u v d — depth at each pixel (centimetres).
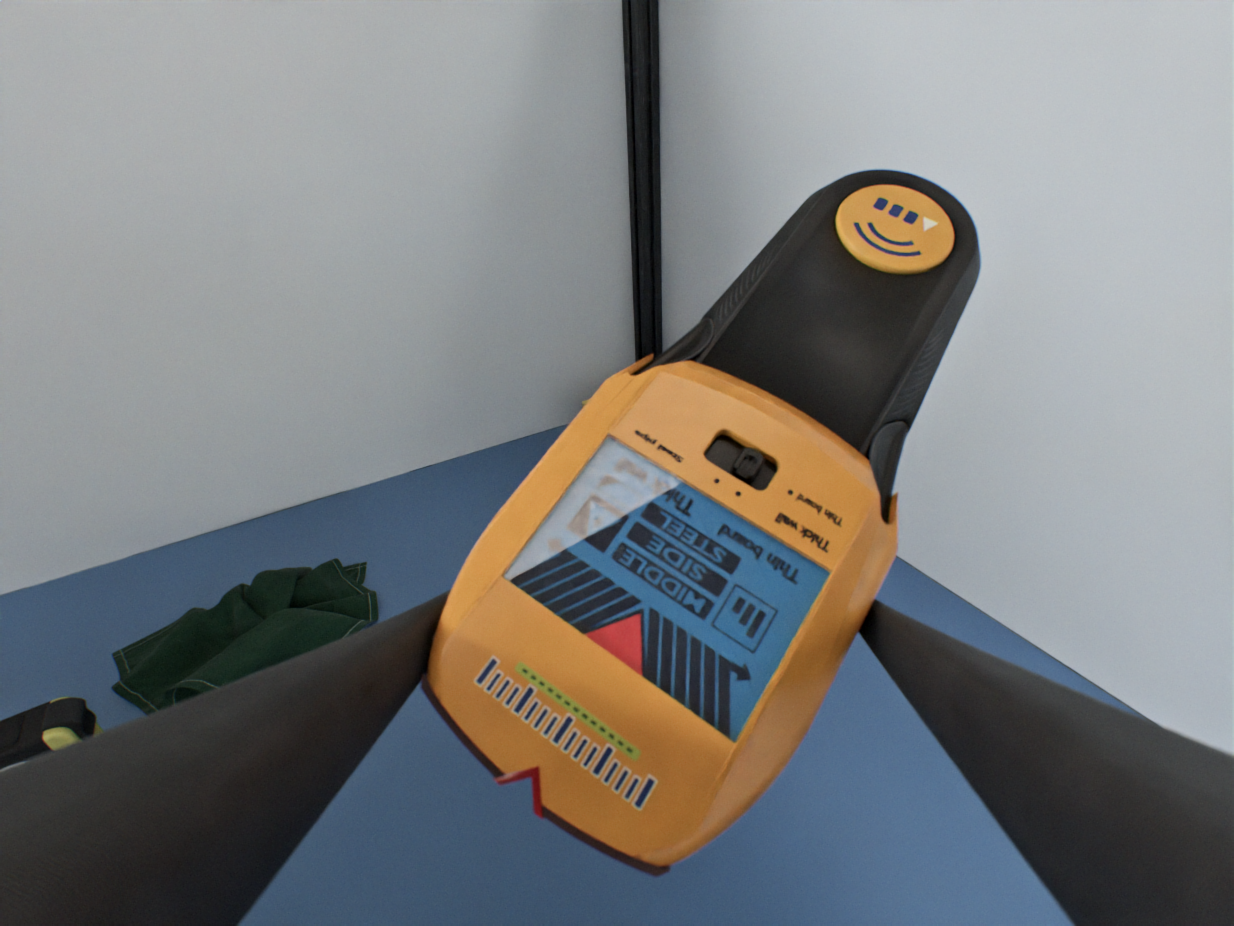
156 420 60.1
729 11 56.1
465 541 63.7
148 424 59.9
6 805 5.4
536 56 63.1
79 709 39.7
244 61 51.8
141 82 49.2
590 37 64.9
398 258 64.9
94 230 51.6
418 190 63.0
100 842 5.2
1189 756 6.4
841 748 41.7
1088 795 6.3
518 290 73.4
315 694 8.2
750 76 56.3
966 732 8.7
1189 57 30.8
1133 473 38.7
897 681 11.2
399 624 11.1
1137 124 33.4
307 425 67.7
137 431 59.7
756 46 54.6
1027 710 7.7
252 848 6.7
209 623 50.1
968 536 50.7
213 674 44.9
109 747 6.5
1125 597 41.3
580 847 37.0
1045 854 6.9
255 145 54.6
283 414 65.9
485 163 65.1
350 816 39.3
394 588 57.9
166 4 47.9
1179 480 36.6
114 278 53.7
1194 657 38.8
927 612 52.0
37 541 59.5
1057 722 7.3
